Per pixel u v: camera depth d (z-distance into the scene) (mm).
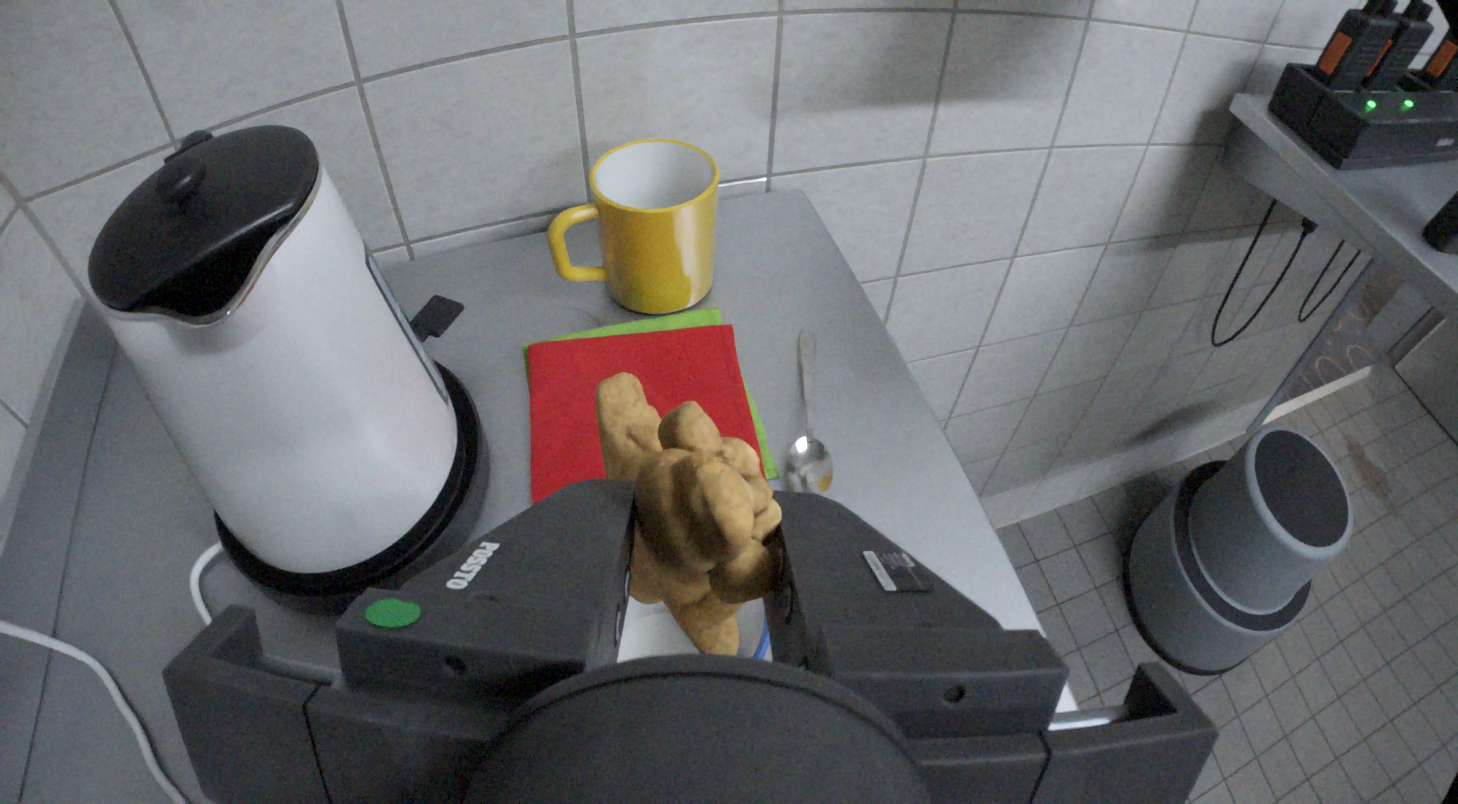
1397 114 501
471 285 536
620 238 464
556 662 90
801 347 495
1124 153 695
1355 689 1131
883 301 785
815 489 429
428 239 570
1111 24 555
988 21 536
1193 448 1500
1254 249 919
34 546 352
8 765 288
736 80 535
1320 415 1594
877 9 511
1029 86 599
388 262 573
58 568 372
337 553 352
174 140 420
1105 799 84
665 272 482
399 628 91
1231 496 1060
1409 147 529
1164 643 1210
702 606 190
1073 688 1210
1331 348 1756
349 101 455
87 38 338
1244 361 1226
